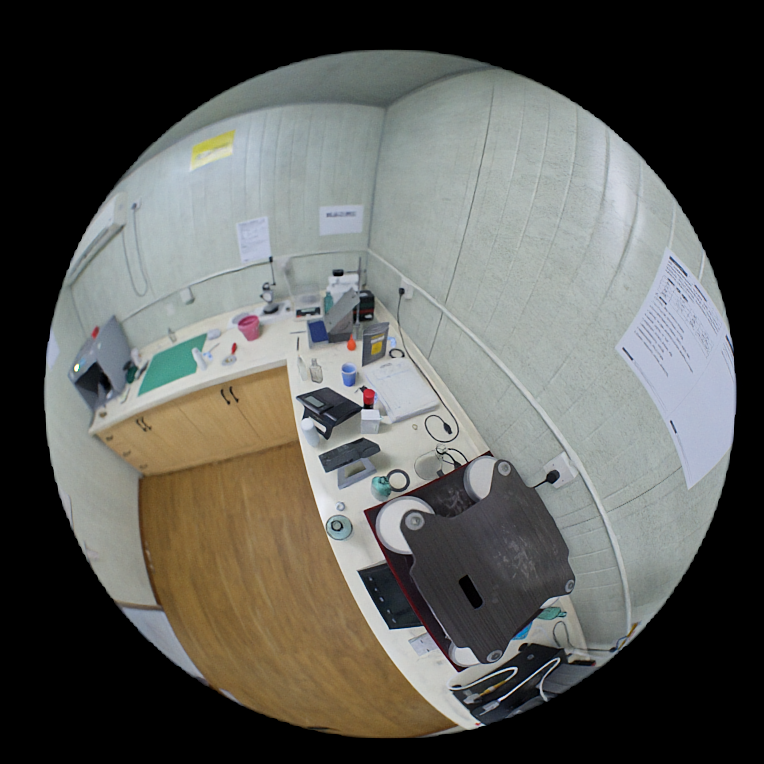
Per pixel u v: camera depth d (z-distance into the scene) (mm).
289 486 1458
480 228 532
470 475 564
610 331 293
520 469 658
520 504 435
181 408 931
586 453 407
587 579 313
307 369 1026
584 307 341
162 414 862
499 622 237
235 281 1120
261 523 1225
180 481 1212
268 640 590
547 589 273
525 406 601
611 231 182
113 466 635
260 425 1389
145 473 1056
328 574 1086
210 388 967
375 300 1483
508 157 282
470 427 869
